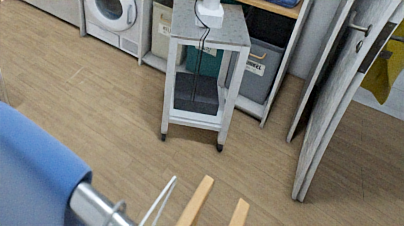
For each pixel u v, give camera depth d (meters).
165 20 2.291
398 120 2.211
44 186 0.288
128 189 1.759
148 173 1.832
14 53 2.696
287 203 1.736
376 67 1.584
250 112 2.123
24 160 0.303
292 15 1.656
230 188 1.773
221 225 1.635
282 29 2.244
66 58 2.641
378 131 2.128
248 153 1.943
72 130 2.065
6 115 0.339
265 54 1.958
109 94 2.316
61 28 2.993
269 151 1.958
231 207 1.699
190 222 0.373
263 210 1.699
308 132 1.856
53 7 3.036
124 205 0.285
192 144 1.986
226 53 1.955
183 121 1.883
